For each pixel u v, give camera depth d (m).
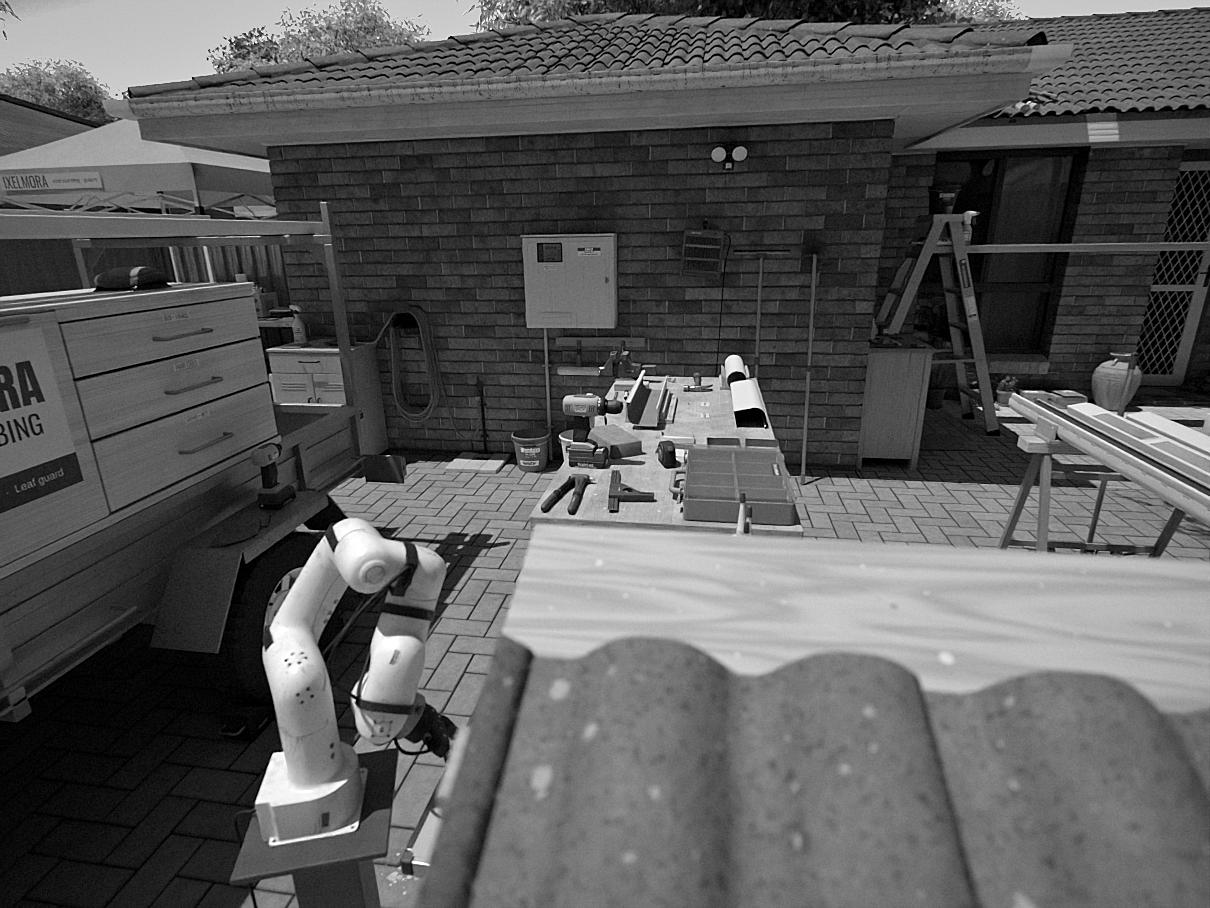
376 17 42.506
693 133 4.043
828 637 0.445
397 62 4.414
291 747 0.984
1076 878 0.282
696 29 4.722
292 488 2.391
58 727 2.266
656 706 0.343
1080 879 0.281
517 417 4.822
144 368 1.906
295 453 2.664
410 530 3.738
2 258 6.185
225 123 3.991
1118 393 5.747
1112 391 5.763
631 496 1.804
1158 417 2.684
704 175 4.106
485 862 0.317
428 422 4.948
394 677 0.987
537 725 0.371
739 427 2.481
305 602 1.061
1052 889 0.287
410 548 1.018
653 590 0.488
